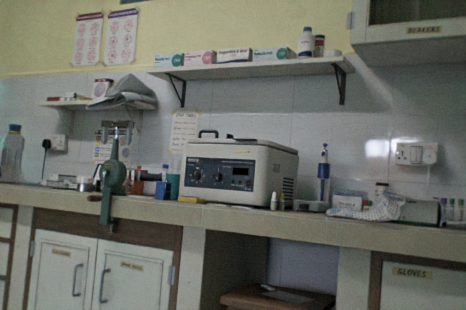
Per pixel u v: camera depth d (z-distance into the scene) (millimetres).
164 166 1641
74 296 1744
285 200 1689
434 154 1675
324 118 1937
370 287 1278
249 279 1846
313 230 1317
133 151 2395
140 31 2467
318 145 1937
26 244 1931
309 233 1322
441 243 1161
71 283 1792
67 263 1813
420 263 1225
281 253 1965
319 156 1931
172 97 2313
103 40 2585
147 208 1597
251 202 1526
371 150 1834
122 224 1705
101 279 1678
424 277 1217
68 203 1773
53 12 2803
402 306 1235
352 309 1294
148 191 1997
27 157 2767
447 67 1735
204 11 2288
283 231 1359
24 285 1915
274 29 2098
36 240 1906
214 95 2199
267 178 1541
